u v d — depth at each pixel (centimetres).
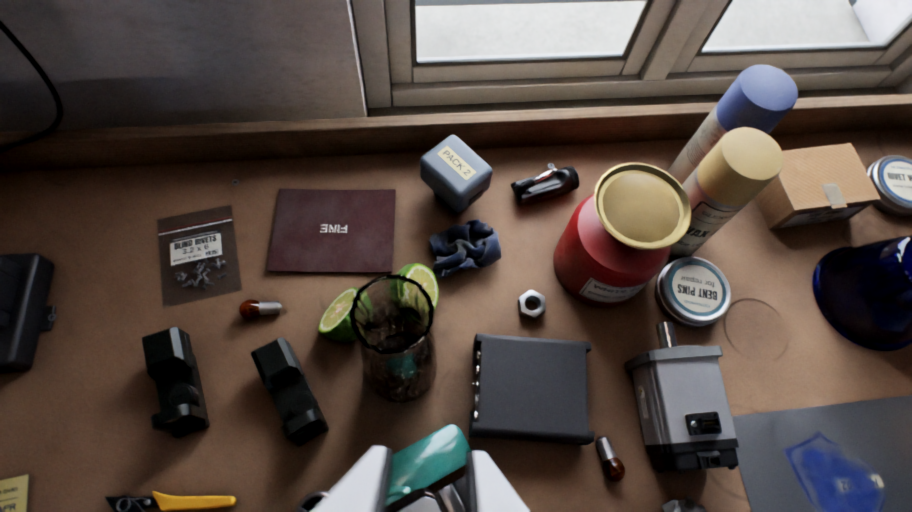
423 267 62.8
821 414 62.3
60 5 59.0
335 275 66.0
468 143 73.0
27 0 58.1
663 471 57.9
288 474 56.8
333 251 66.6
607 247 57.9
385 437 58.8
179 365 56.8
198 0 60.1
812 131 78.4
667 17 76.3
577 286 63.6
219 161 71.5
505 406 56.1
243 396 59.7
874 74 90.5
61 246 65.6
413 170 72.7
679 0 73.2
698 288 64.9
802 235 72.0
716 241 70.9
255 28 64.3
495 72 83.1
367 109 86.4
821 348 65.7
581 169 74.3
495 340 58.9
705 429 53.3
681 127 74.3
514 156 74.5
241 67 69.7
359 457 57.8
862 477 59.6
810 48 85.4
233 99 74.9
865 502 58.5
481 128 70.2
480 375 57.3
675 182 55.7
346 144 70.6
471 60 80.8
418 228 69.2
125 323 62.3
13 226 66.3
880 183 72.7
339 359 61.9
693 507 55.6
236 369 60.8
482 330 64.3
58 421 57.6
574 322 65.3
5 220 66.6
